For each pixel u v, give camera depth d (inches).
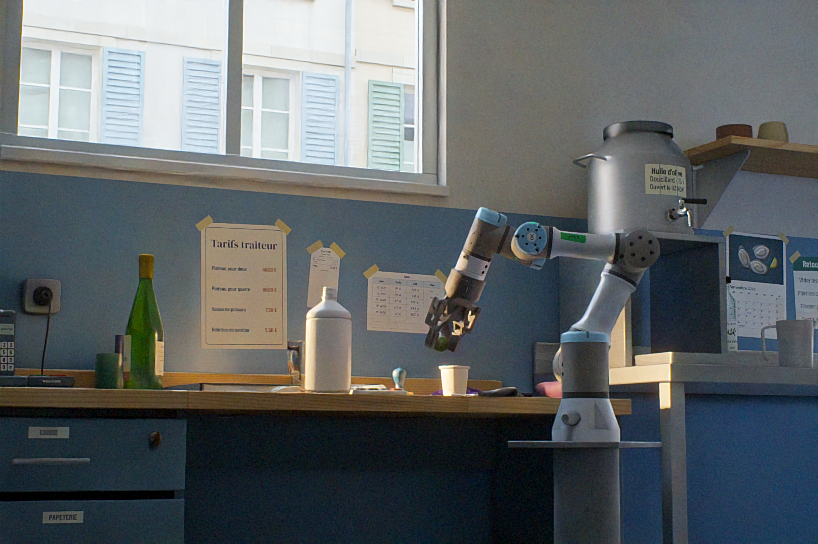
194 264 119.83
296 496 121.32
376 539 124.08
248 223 122.41
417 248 129.29
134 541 92.24
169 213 119.41
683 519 111.47
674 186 126.85
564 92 138.42
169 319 118.31
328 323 104.77
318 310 105.25
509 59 136.09
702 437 140.67
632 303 138.93
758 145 134.66
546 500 119.78
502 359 131.78
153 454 93.48
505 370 131.78
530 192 135.32
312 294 124.19
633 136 128.47
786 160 141.28
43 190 115.00
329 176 125.24
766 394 142.84
